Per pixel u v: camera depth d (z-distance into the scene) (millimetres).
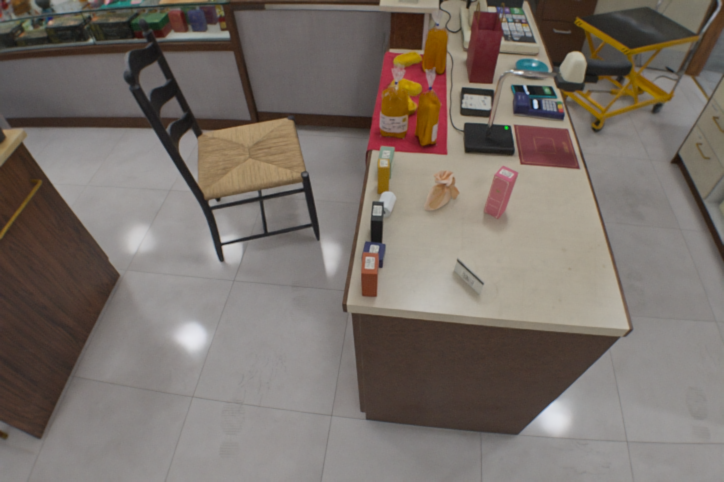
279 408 1726
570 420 1662
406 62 1597
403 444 1630
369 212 1139
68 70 2600
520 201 1152
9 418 1471
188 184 1753
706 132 2231
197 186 1783
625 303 949
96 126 2967
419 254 1048
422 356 1141
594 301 954
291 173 1902
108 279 2060
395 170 1239
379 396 1444
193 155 2731
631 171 2560
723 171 2085
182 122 1937
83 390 1773
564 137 1318
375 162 1263
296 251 2226
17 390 1514
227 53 2421
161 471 1572
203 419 1700
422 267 1024
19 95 2794
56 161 2756
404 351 1129
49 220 1645
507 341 1015
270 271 2150
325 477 1561
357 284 998
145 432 1665
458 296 972
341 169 2613
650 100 2797
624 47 2297
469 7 1720
